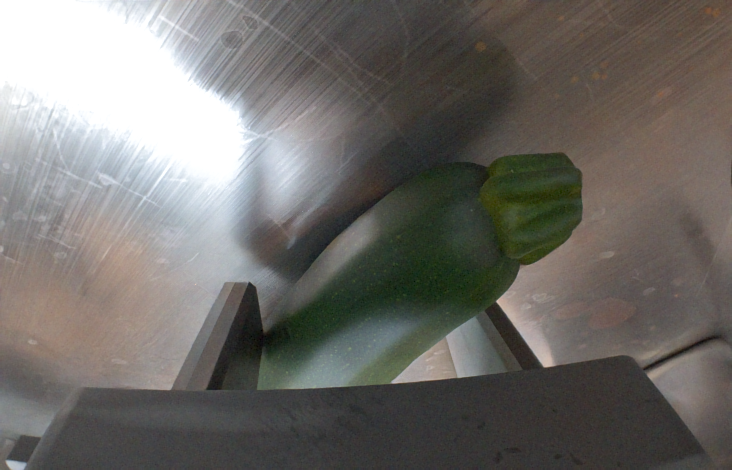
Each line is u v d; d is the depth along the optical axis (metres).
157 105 0.084
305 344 0.108
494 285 0.087
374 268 0.091
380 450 0.052
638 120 0.100
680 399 0.244
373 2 0.073
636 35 0.081
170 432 0.053
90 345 0.168
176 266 0.129
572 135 0.103
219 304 0.109
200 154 0.096
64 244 0.115
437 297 0.086
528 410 0.057
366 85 0.087
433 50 0.082
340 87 0.087
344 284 0.096
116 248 0.119
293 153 0.099
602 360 0.065
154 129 0.089
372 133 0.097
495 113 0.096
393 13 0.075
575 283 0.163
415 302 0.088
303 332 0.108
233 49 0.077
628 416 0.054
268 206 0.112
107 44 0.072
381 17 0.076
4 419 0.268
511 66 0.086
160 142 0.092
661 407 0.055
